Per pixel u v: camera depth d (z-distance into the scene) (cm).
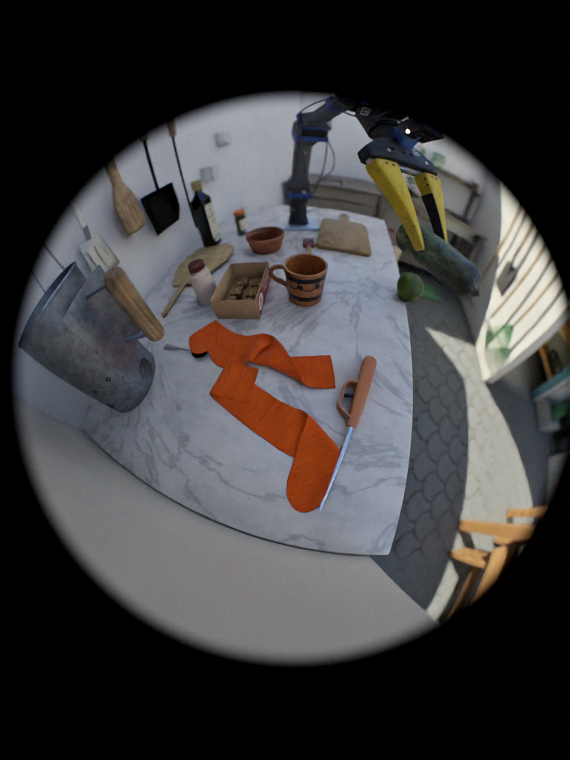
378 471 27.9
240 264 42.7
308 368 35.6
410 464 103.8
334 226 59.3
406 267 189.3
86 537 5.8
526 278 62.7
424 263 19.3
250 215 70.5
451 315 157.6
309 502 25.8
